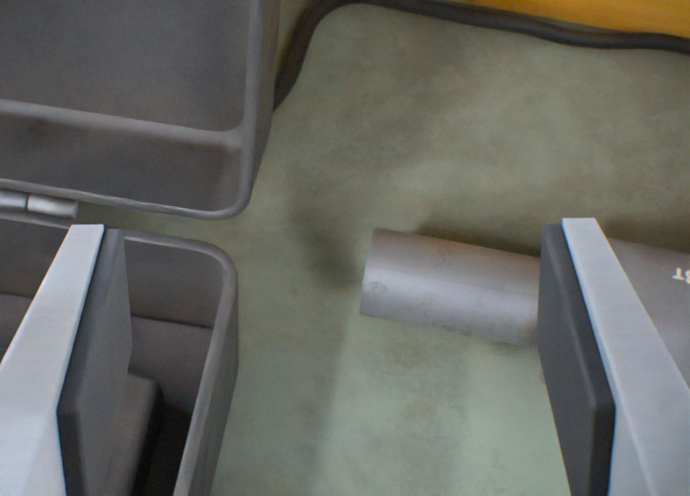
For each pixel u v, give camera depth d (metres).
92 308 0.139
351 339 0.655
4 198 0.603
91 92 0.623
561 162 0.710
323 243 0.684
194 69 0.606
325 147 0.716
